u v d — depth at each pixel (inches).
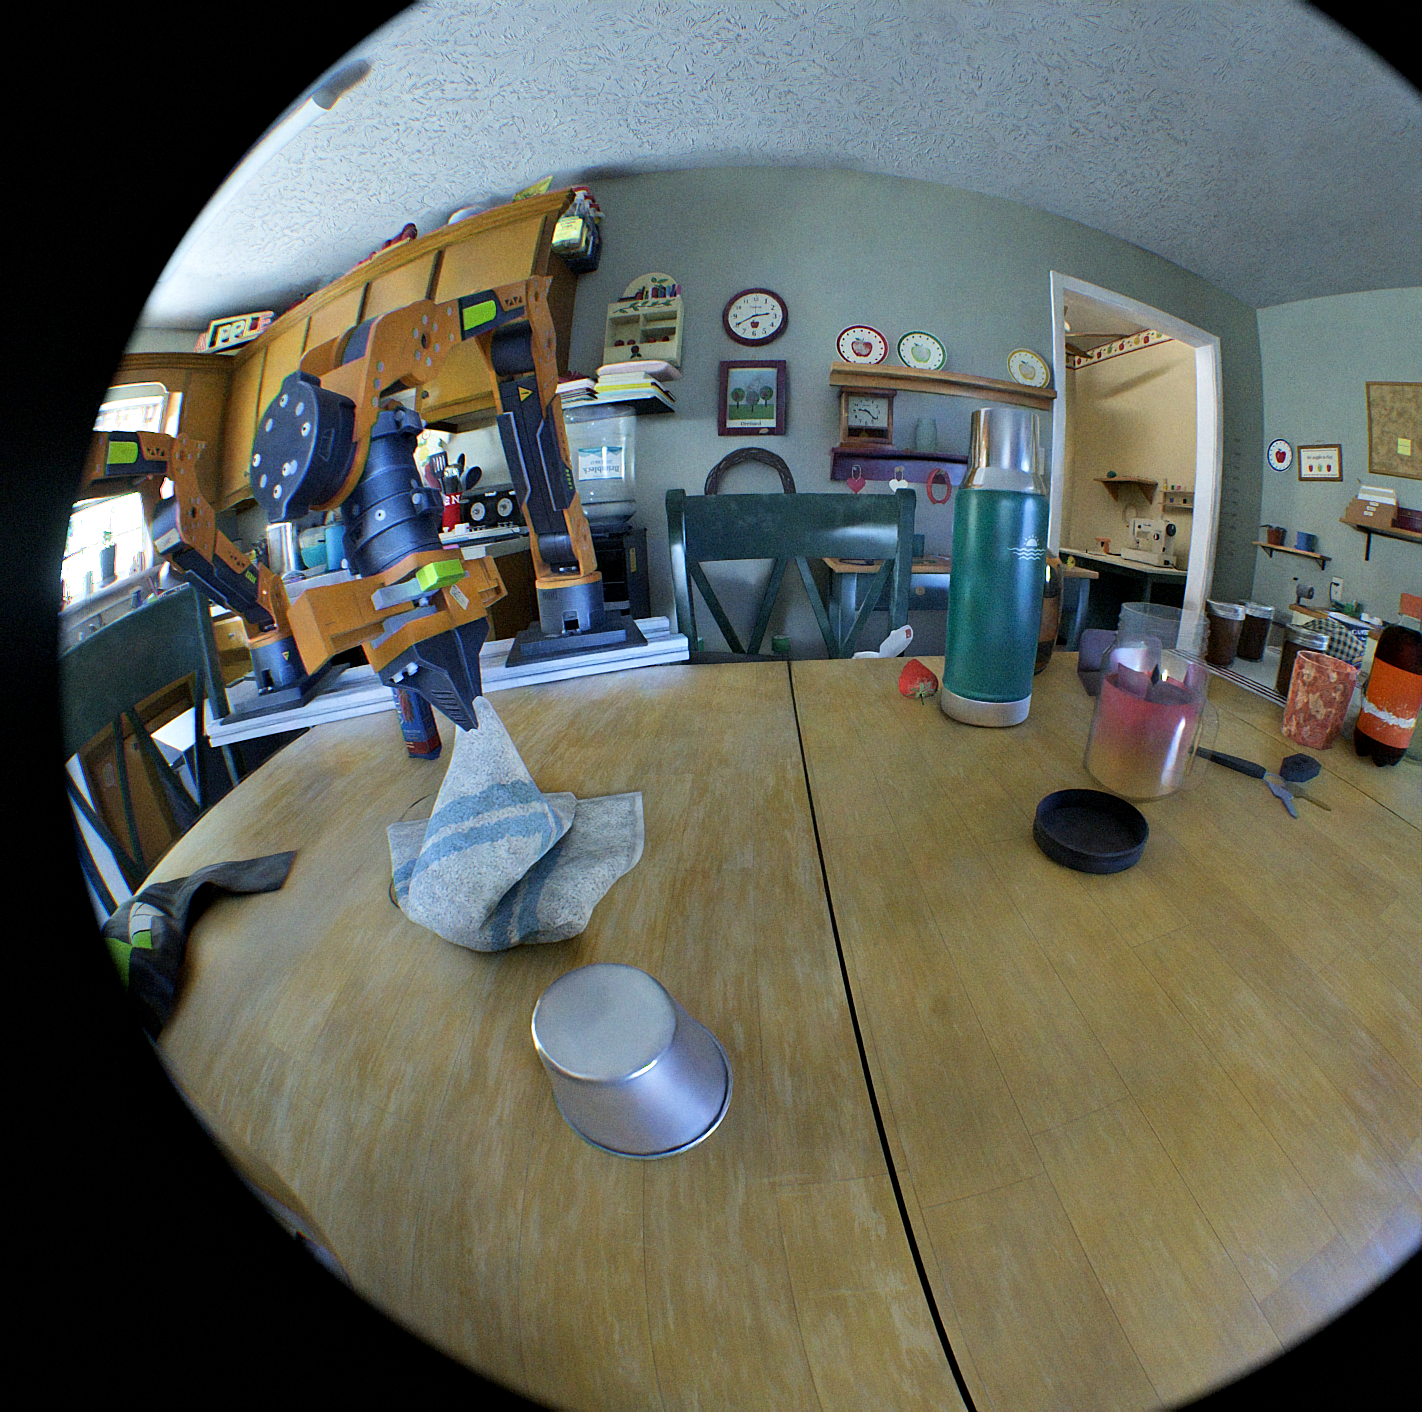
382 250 30.91
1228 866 9.97
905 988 7.70
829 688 21.96
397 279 33.62
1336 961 6.12
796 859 11.15
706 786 14.00
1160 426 108.35
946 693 19.13
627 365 49.57
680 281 55.73
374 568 6.82
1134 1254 2.37
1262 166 26.13
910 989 7.68
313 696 14.46
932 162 49.64
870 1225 3.53
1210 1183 3.03
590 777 13.91
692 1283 2.33
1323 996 5.47
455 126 18.08
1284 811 11.82
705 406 63.30
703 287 56.82
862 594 61.12
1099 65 20.46
